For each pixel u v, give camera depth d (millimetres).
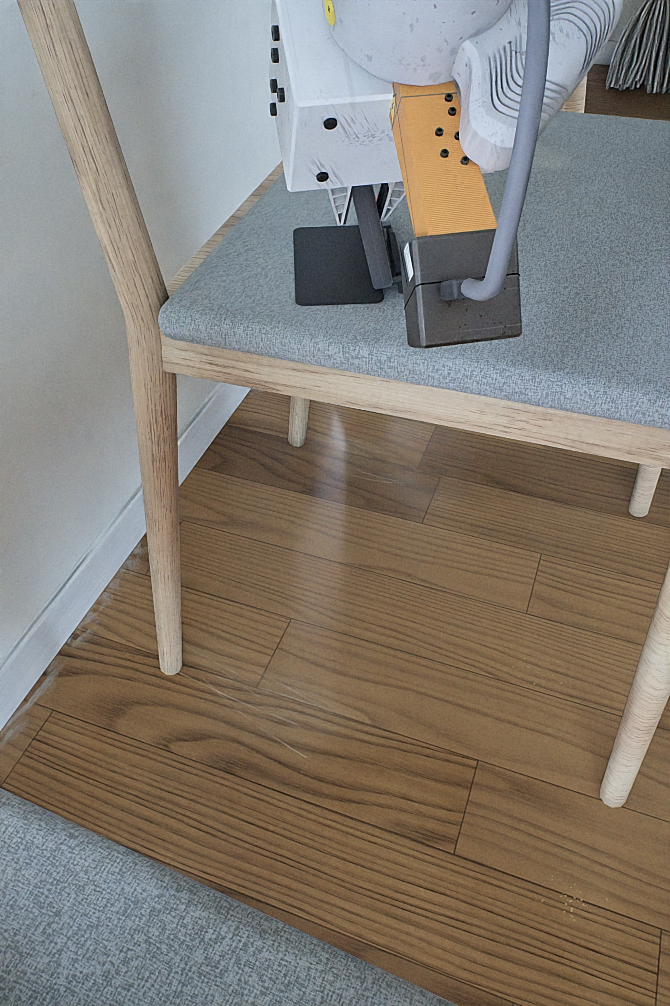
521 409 484
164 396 576
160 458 617
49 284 729
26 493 770
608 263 530
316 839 721
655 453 475
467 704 816
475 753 778
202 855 713
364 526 997
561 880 692
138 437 609
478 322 312
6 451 728
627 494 1029
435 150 315
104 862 259
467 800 745
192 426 1049
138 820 737
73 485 842
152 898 251
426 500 1028
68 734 800
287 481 1058
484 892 687
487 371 453
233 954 239
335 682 838
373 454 1093
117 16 729
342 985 233
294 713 813
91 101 441
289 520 1007
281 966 237
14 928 245
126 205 480
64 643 879
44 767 776
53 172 698
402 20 289
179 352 543
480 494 1034
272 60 353
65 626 871
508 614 896
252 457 1093
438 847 714
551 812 735
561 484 1044
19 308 699
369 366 474
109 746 790
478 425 503
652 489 965
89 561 886
